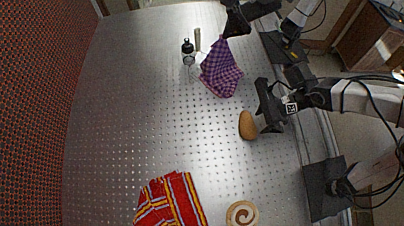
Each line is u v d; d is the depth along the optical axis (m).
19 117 0.359
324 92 0.335
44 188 0.415
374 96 0.231
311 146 0.584
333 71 1.680
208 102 0.659
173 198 0.493
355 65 1.446
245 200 0.513
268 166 0.568
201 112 0.642
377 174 0.265
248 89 0.684
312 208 0.450
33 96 0.427
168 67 0.728
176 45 0.783
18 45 0.344
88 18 0.773
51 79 0.523
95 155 0.566
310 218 0.463
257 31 0.818
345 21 1.276
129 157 0.569
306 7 0.518
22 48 0.364
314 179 0.490
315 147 0.582
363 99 0.256
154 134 0.605
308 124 0.627
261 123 0.624
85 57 0.769
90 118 0.628
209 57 0.601
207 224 0.460
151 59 0.749
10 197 0.265
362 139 1.340
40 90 0.462
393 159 0.217
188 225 0.458
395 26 0.883
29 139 0.393
